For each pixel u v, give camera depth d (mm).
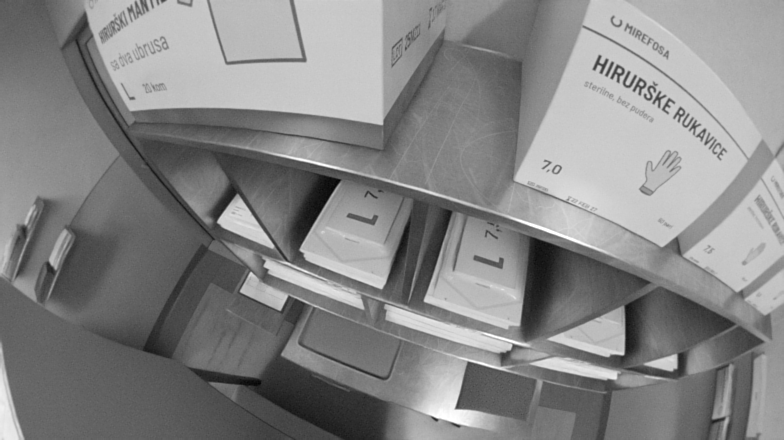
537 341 332
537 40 186
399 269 414
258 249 429
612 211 146
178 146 317
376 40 112
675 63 57
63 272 819
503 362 558
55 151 603
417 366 913
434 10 193
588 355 339
